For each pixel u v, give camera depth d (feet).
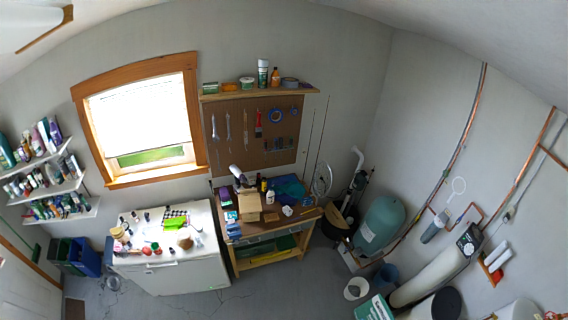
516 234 1.699
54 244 4.318
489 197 2.722
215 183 5.936
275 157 6.018
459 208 3.709
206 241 4.675
